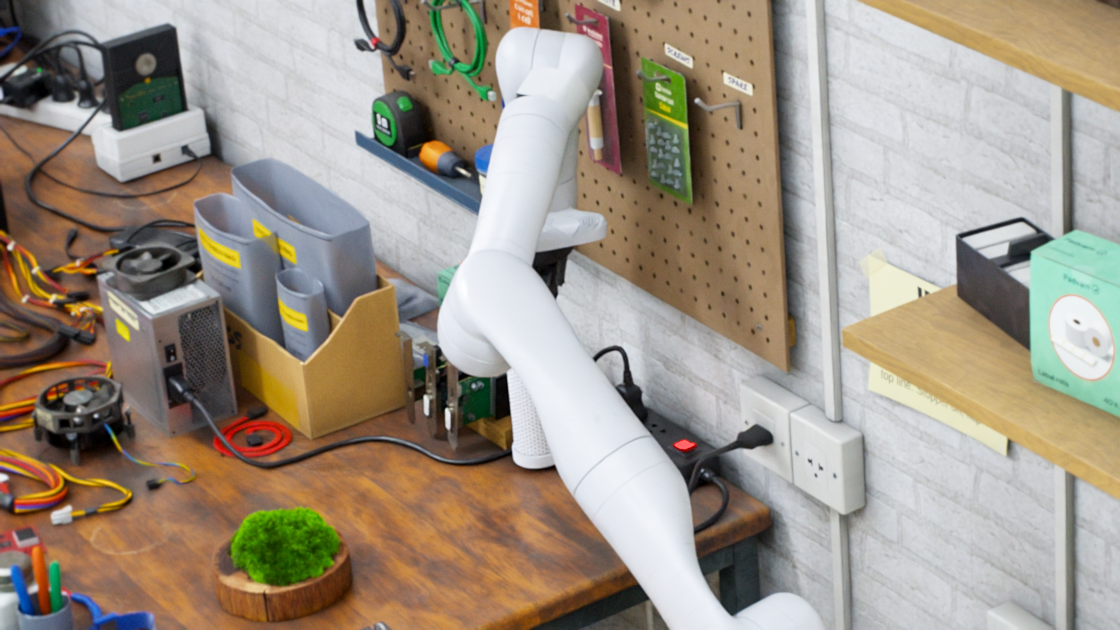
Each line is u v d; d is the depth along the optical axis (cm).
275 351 359.6
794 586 342.8
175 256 364.3
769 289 323.9
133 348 362.4
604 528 296.8
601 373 301.3
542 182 314.1
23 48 469.9
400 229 394.9
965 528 312.0
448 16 362.4
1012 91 284.0
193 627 325.6
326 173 407.6
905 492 318.9
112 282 362.5
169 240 401.1
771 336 326.5
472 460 350.9
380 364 360.4
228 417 364.8
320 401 357.6
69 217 415.8
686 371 347.5
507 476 348.4
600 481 295.7
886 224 306.9
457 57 363.7
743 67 315.0
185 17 429.0
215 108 430.2
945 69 291.2
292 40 403.6
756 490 343.1
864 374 318.4
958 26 245.4
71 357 381.2
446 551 335.3
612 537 296.3
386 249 400.0
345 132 399.2
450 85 367.3
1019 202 288.3
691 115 325.9
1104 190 277.5
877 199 306.9
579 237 329.1
